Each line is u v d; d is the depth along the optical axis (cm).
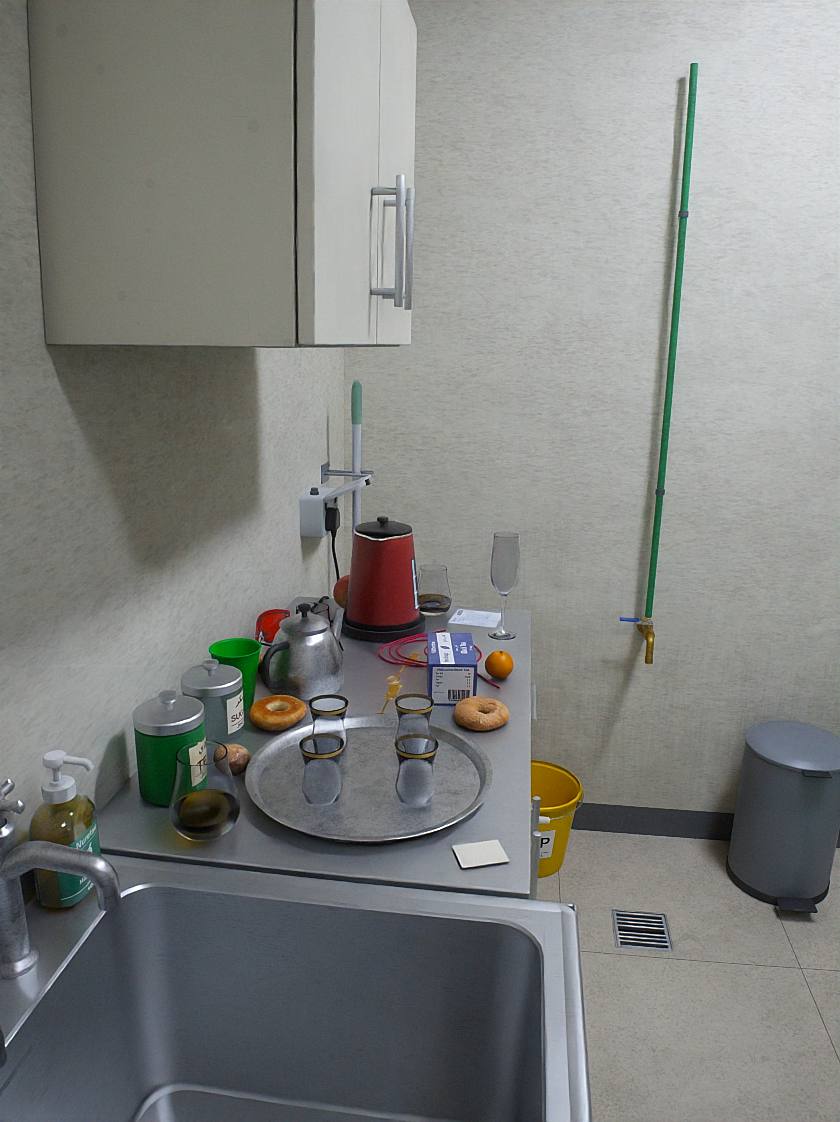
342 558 240.0
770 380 215.3
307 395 191.7
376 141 107.0
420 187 214.2
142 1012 90.1
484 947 85.2
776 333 212.2
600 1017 181.2
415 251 218.4
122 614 106.3
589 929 210.1
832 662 231.9
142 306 83.0
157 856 93.6
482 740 123.3
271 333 82.1
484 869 92.6
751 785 220.5
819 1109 156.9
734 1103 158.8
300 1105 92.0
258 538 161.3
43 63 78.2
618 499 228.1
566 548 233.3
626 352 218.2
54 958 76.5
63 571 91.6
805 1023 178.9
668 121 202.8
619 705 243.1
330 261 86.3
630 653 238.7
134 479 107.7
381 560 160.7
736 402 217.8
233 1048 92.1
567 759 249.4
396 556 161.5
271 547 170.1
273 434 167.3
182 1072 93.7
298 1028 90.3
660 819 250.7
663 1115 156.3
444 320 221.9
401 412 229.6
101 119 78.9
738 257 208.8
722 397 217.9
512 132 208.1
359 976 87.8
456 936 85.3
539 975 78.5
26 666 85.2
